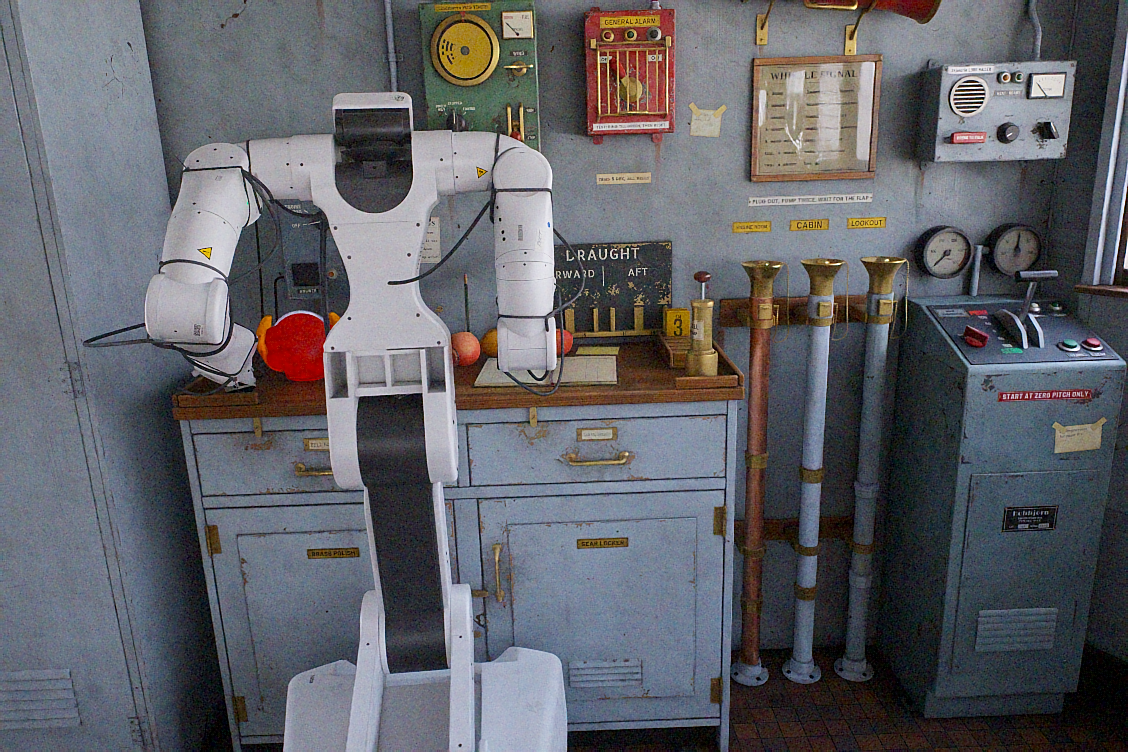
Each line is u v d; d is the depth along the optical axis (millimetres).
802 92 1955
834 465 2213
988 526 1867
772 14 1912
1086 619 1939
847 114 1970
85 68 1629
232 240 1192
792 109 1965
